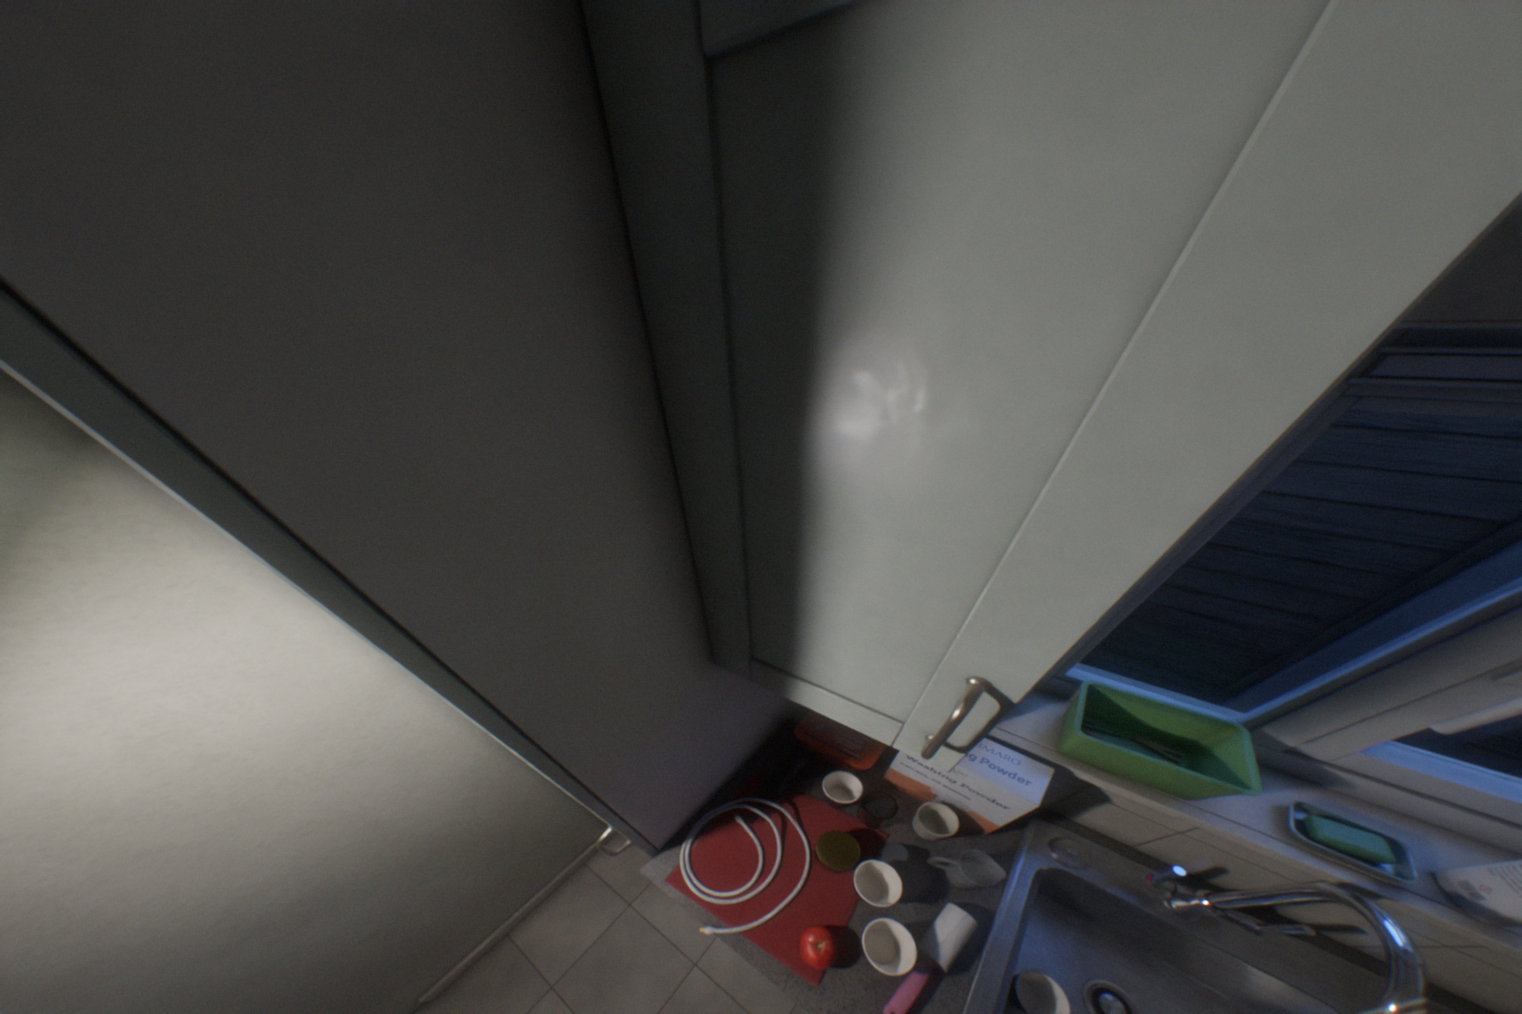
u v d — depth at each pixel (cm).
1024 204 15.3
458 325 20.4
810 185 18.3
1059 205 14.9
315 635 58.1
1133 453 18.1
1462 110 10.2
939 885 77.0
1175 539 19.4
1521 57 9.5
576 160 20.7
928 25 13.8
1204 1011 73.2
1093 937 82.0
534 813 117.8
